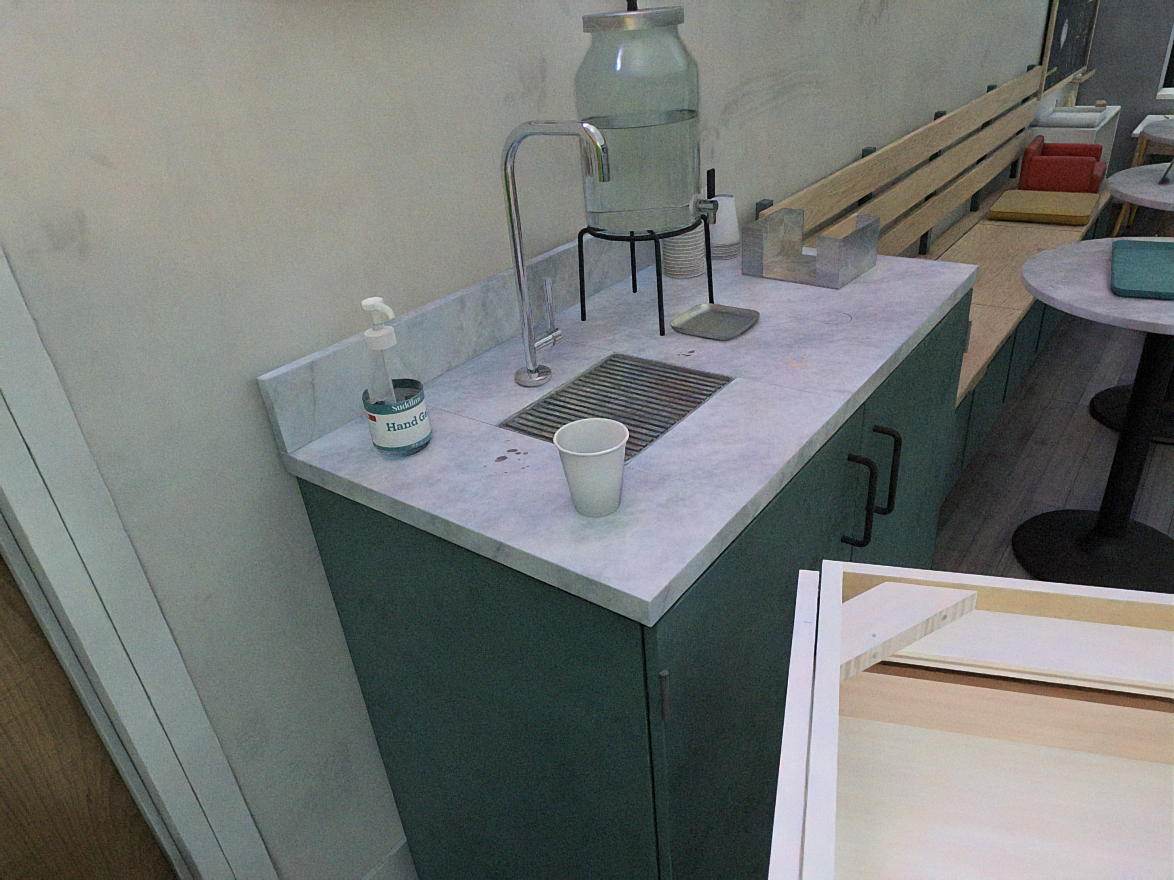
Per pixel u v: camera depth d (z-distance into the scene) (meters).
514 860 1.150
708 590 0.801
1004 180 3.839
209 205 0.887
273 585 1.072
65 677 0.957
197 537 0.969
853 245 1.337
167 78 0.823
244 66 0.881
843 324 1.209
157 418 0.897
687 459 0.907
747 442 0.929
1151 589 1.949
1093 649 0.708
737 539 0.832
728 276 1.448
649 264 1.536
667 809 0.855
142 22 0.793
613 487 0.808
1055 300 1.688
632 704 0.805
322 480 0.974
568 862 1.048
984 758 0.753
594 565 0.755
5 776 0.929
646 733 0.813
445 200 1.150
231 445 0.976
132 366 0.862
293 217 0.970
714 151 1.697
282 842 1.192
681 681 0.801
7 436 0.779
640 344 1.209
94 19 0.760
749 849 1.124
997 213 3.218
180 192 0.859
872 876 0.665
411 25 1.037
